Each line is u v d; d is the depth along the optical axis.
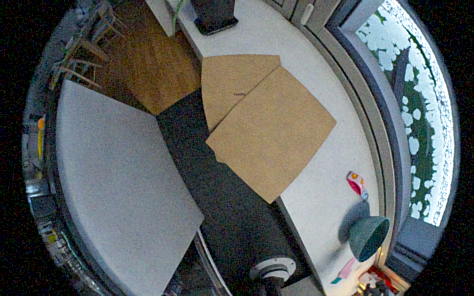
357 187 0.285
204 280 0.560
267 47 0.301
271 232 0.956
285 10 0.280
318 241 0.282
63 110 0.153
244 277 0.934
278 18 0.307
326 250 0.280
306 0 0.187
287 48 0.302
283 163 0.282
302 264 0.938
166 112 0.992
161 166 0.780
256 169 0.285
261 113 0.285
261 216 0.962
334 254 0.278
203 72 0.296
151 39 1.028
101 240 0.173
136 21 1.056
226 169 0.976
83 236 0.115
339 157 0.291
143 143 0.689
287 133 0.284
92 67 1.031
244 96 0.291
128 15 1.077
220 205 0.965
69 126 0.188
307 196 0.287
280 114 0.285
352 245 0.219
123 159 0.471
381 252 0.233
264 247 0.950
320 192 0.287
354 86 0.258
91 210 0.199
